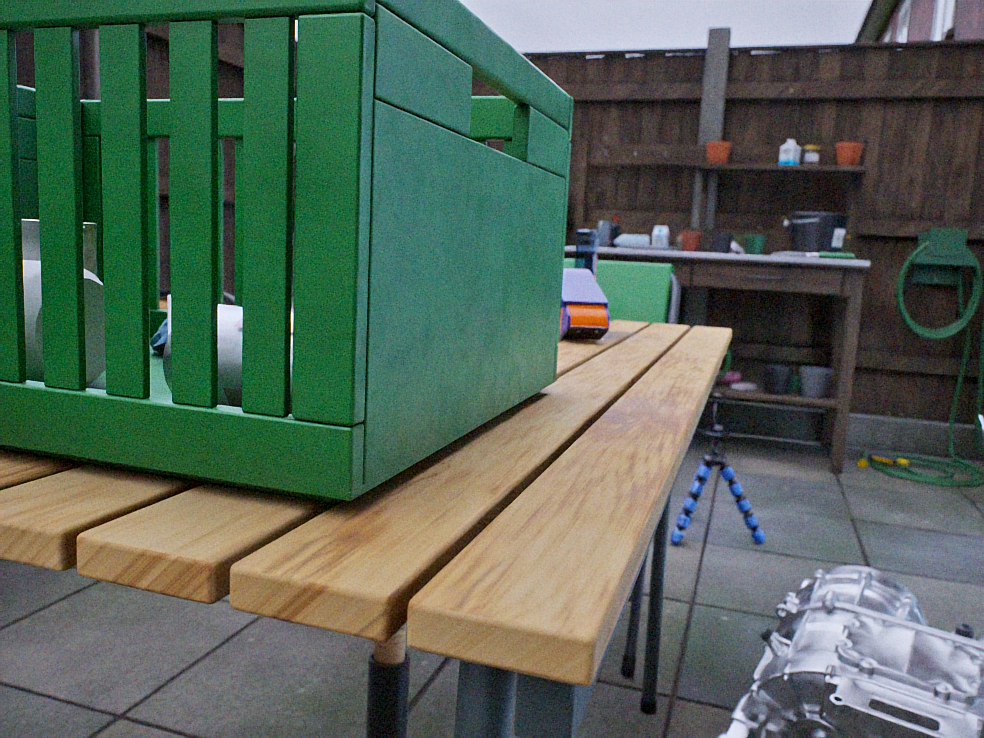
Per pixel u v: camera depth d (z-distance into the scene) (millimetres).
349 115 316
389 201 345
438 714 1440
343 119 317
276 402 344
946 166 3508
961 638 1267
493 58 453
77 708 1403
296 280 332
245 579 284
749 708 1256
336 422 334
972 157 3473
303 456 341
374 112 326
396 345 365
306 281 331
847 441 3744
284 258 335
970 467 3442
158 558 296
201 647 1632
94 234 619
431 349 406
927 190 3545
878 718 1105
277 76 326
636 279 1849
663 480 425
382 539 318
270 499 359
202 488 370
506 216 503
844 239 3571
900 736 1139
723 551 2319
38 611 1759
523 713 289
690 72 3797
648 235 3839
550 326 637
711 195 3786
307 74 319
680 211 3887
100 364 518
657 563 1412
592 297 1061
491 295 489
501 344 517
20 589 1849
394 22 334
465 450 463
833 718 1188
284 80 325
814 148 3493
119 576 303
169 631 1691
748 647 1749
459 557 303
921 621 1404
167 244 3301
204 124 339
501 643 256
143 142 352
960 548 2444
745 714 1247
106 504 342
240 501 354
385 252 346
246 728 1371
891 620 1313
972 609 2005
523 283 553
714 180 3774
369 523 335
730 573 2158
